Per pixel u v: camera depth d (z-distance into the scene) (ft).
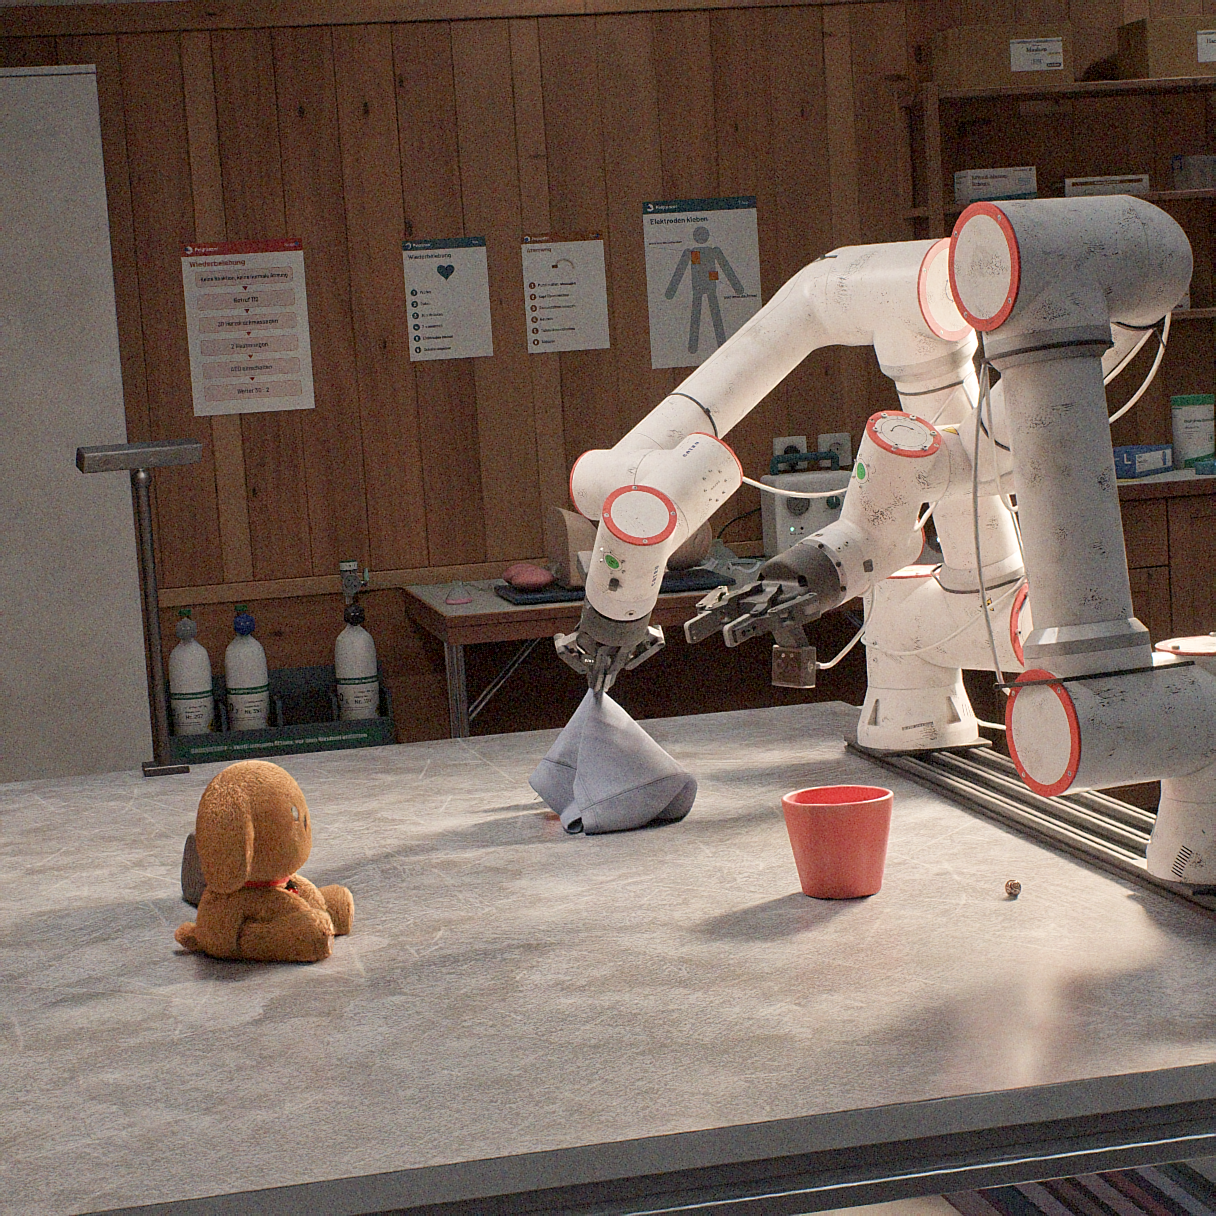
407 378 21.889
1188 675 7.954
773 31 22.224
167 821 10.645
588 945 8.106
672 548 9.285
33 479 19.490
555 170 21.969
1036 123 22.761
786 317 10.167
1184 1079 6.498
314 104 21.524
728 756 11.324
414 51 21.643
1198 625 21.396
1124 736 7.807
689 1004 7.348
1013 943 7.801
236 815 8.055
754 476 22.563
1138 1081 6.471
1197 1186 13.503
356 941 8.356
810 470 22.657
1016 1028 6.909
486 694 21.057
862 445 9.088
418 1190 6.089
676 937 8.137
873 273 9.994
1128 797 21.397
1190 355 23.246
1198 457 22.129
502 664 22.282
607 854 9.444
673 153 22.154
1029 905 8.264
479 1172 6.117
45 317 19.396
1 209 19.261
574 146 21.981
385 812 10.534
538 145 21.921
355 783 11.247
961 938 7.899
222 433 21.630
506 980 7.743
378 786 11.138
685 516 9.290
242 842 8.018
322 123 21.551
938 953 7.738
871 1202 6.379
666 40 22.050
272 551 21.804
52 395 19.459
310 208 21.597
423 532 22.040
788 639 9.047
